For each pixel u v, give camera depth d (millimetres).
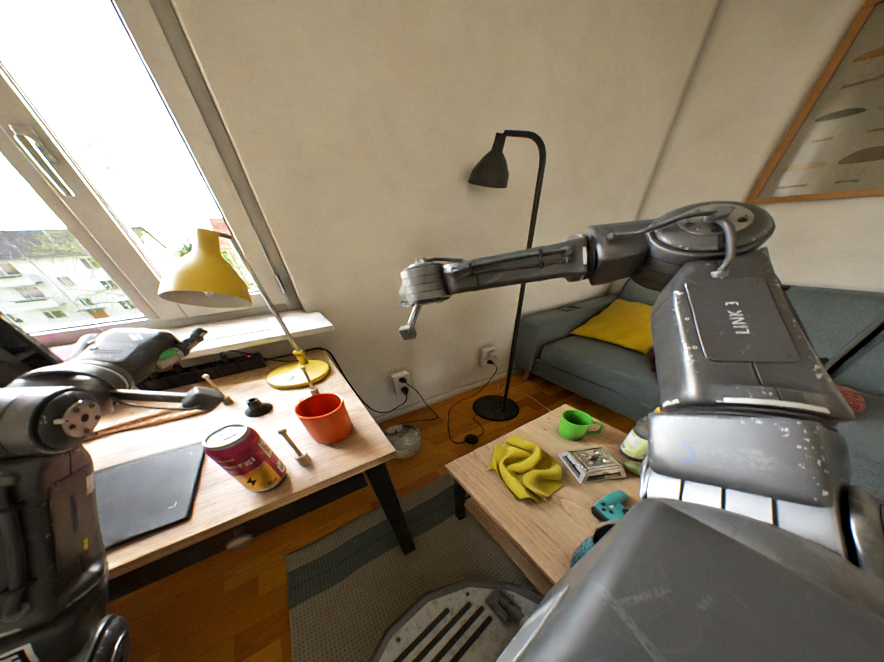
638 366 1163
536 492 622
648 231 261
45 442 187
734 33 1076
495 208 1093
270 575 818
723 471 165
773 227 233
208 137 666
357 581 790
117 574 321
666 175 1405
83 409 210
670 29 1038
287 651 666
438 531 910
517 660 103
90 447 506
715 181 1276
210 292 446
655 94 1169
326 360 810
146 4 535
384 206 887
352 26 640
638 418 1165
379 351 1201
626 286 1513
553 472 661
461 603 572
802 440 147
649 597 95
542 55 871
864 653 81
